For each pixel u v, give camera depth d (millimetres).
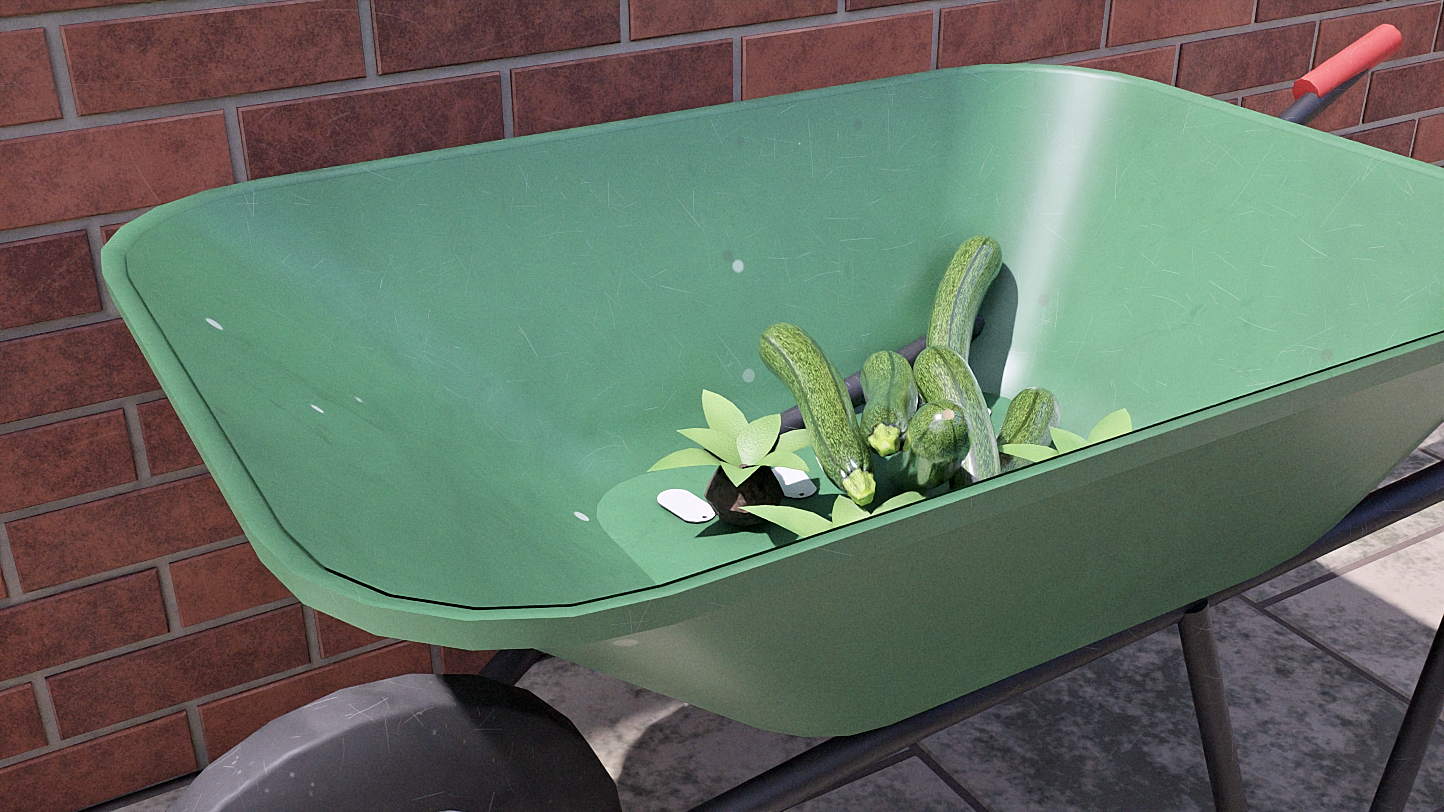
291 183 1043
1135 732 1386
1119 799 1305
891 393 1052
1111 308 1237
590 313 1147
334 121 1166
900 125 1281
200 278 963
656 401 1174
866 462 993
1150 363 1194
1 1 1015
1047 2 1493
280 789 856
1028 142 1313
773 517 976
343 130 1173
